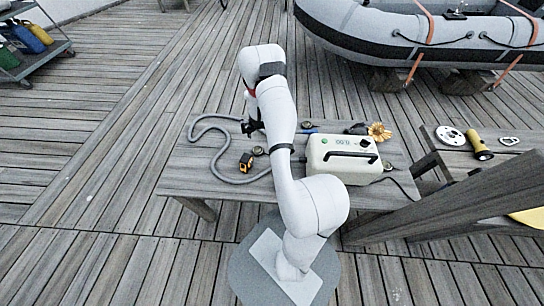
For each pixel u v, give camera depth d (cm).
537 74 221.6
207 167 77.6
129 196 134.1
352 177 64.5
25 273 107.1
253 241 89.7
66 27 305.7
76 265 109.3
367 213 94.8
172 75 223.4
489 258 110.6
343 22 150.6
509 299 99.3
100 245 115.4
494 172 36.5
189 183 73.4
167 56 249.8
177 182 73.6
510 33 141.5
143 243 116.0
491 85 167.1
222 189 71.8
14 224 126.1
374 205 67.9
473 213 45.2
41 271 107.6
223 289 102.3
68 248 115.0
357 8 148.8
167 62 240.9
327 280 80.6
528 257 110.8
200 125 91.7
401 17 146.7
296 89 210.7
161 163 150.4
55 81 217.3
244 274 82.0
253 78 37.2
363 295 100.6
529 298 99.6
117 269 108.1
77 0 340.7
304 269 46.0
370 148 64.8
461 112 183.8
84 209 128.7
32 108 189.8
